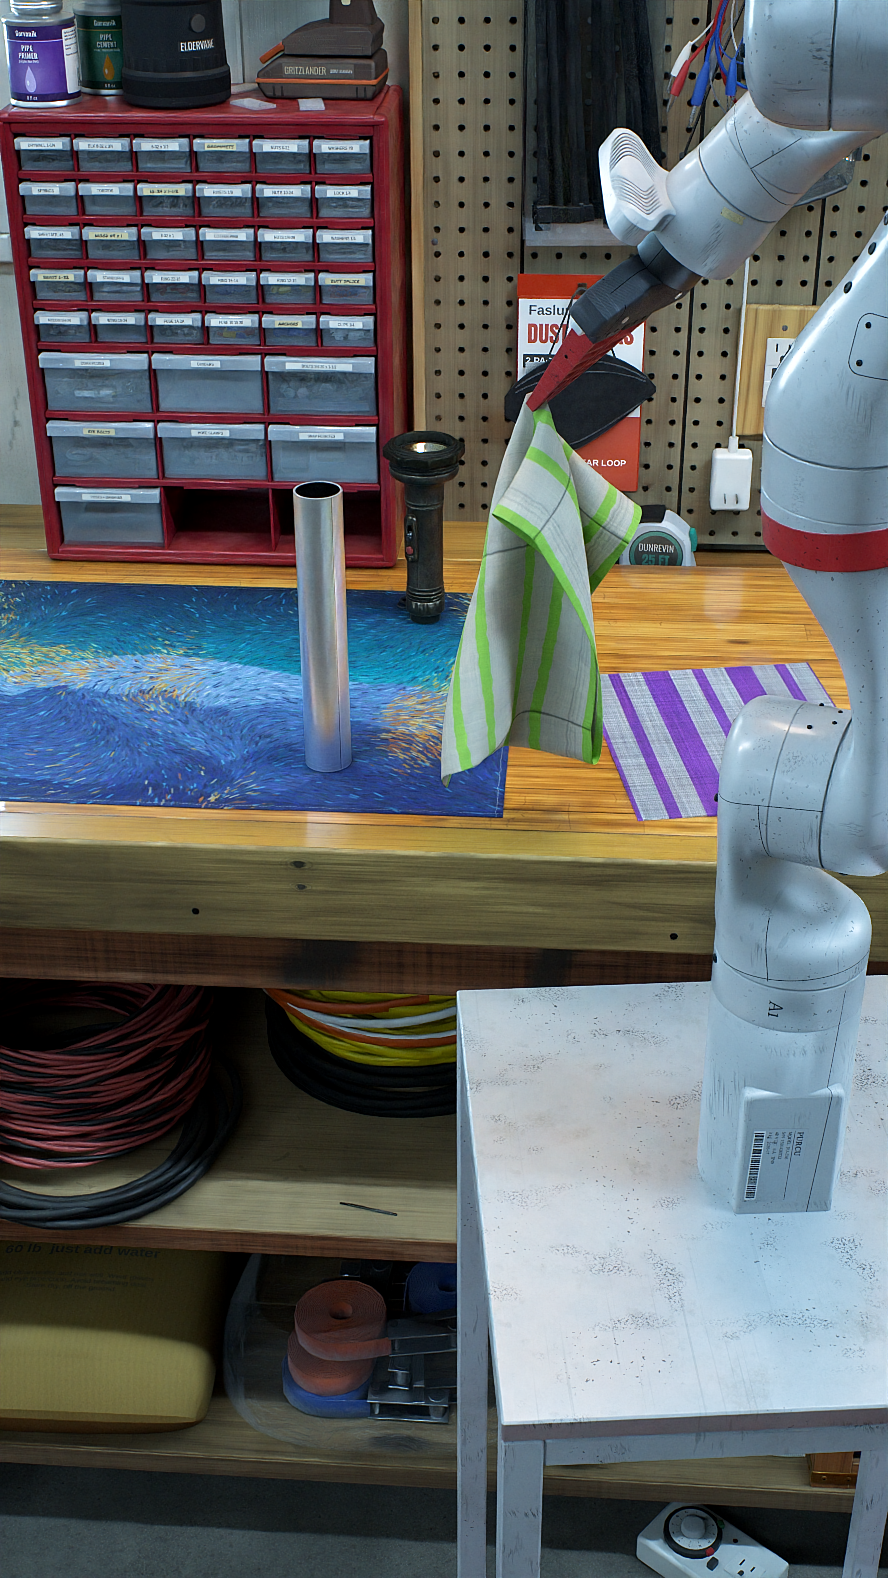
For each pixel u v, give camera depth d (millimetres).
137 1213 1803
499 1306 1126
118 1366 1923
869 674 987
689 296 1983
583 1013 1374
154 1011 1850
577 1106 1284
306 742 1633
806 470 928
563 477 1379
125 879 1560
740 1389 1070
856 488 922
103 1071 1796
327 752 1626
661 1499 1941
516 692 1495
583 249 1968
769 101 832
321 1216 1815
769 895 1106
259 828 1559
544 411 1368
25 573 2013
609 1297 1131
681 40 1859
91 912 1580
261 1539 2051
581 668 1481
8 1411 1931
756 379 2013
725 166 1175
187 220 1849
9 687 1781
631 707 1735
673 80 1878
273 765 1648
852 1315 1117
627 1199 1205
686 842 1535
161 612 1923
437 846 1532
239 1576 2011
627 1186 1215
